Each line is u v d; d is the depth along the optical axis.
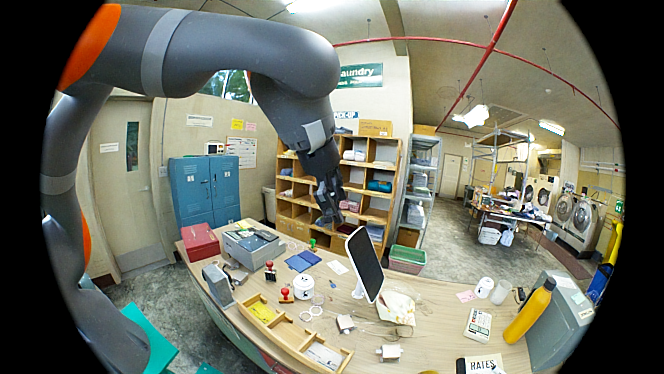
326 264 0.740
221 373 0.439
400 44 1.501
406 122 1.933
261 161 2.646
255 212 2.684
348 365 0.262
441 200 6.158
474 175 5.920
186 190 1.241
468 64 1.657
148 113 0.975
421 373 0.189
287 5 1.133
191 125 1.456
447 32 1.188
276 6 1.140
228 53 0.114
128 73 0.057
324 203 0.286
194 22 0.079
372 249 0.575
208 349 0.591
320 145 0.263
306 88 0.174
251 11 1.141
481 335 0.235
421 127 2.440
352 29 1.644
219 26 0.095
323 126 0.243
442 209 4.865
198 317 0.839
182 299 0.934
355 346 0.326
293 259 0.739
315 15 1.377
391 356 0.264
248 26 0.108
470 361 0.173
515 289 0.370
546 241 1.779
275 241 0.711
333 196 0.316
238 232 0.725
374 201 2.266
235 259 0.661
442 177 6.713
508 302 0.323
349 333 0.375
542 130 2.124
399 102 1.926
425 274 1.820
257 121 2.394
